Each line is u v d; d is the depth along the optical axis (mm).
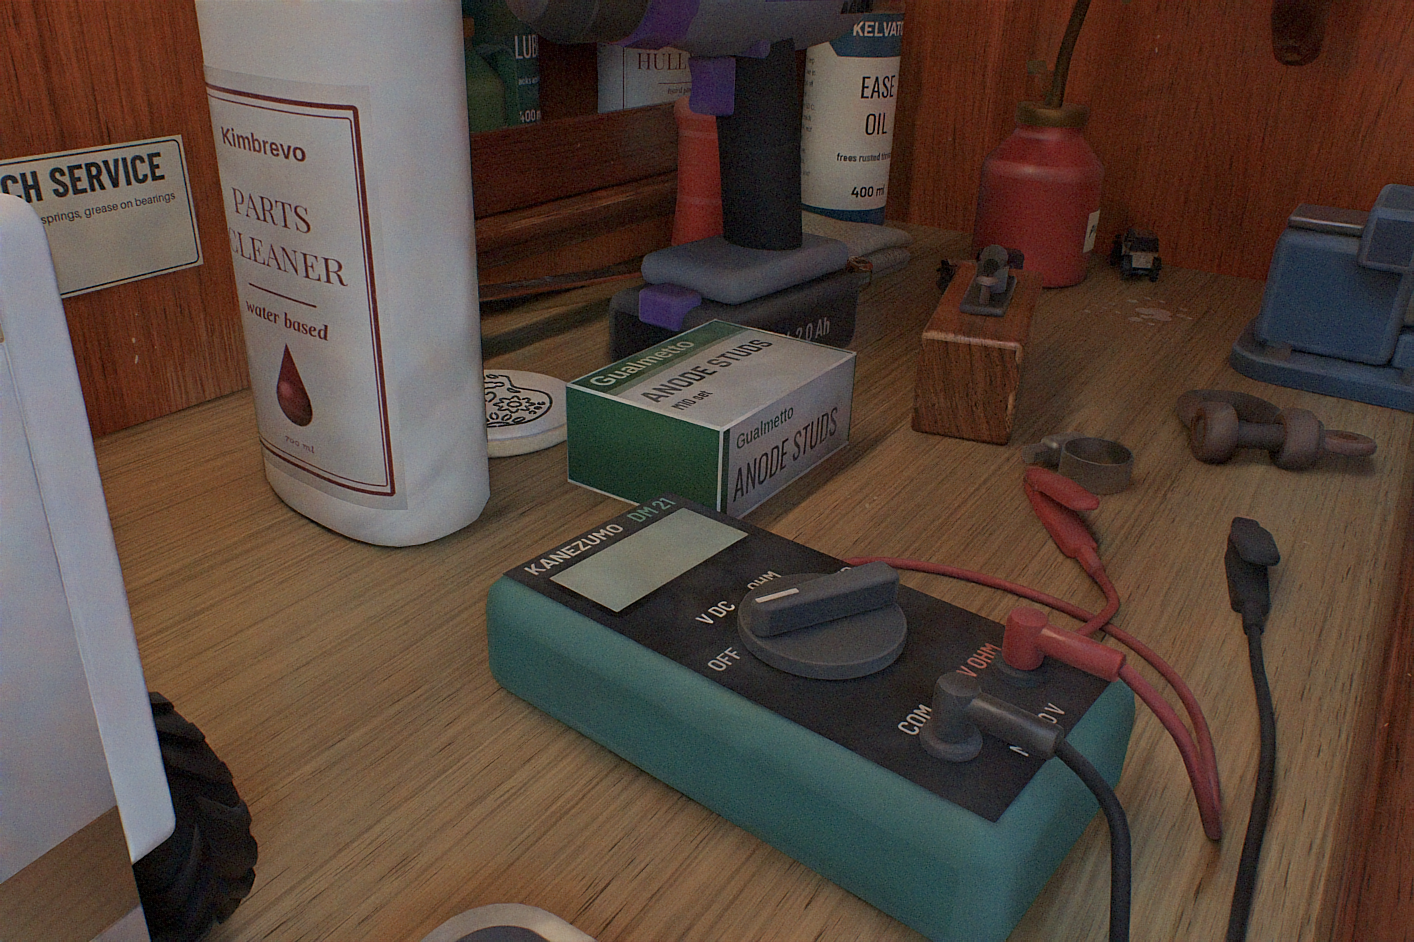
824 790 234
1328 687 321
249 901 238
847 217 780
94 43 406
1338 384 531
